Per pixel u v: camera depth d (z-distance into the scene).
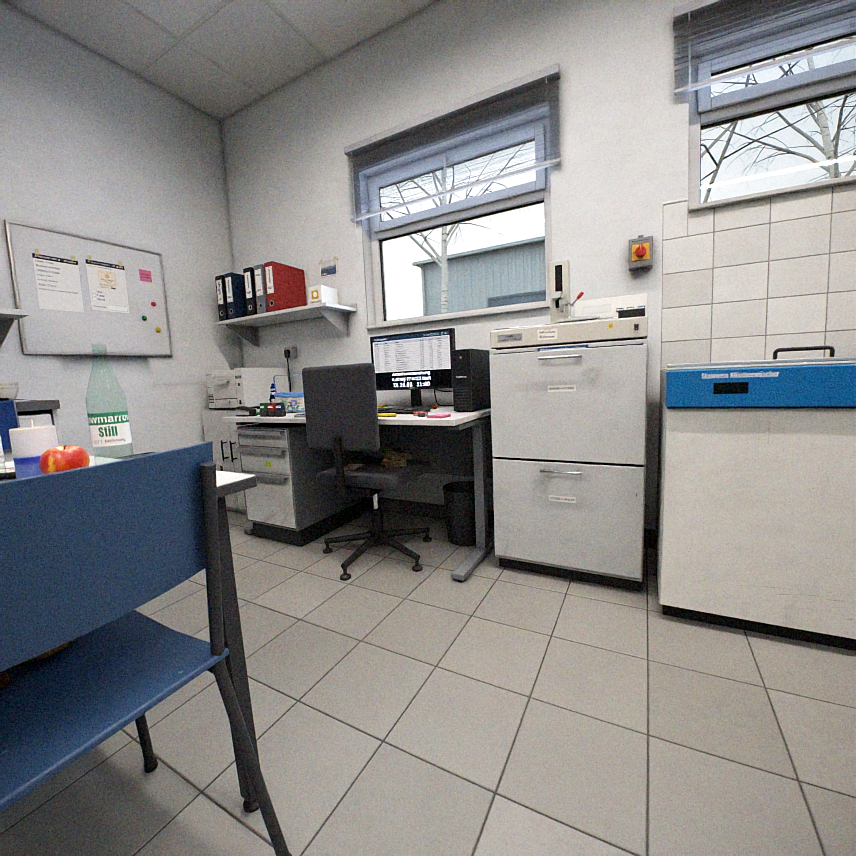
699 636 1.329
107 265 2.411
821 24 1.520
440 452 2.403
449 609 1.574
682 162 1.739
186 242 2.857
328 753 0.974
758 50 1.609
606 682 1.157
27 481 0.412
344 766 0.938
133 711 0.558
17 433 0.776
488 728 1.025
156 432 2.708
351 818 0.820
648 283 1.866
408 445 2.504
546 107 1.930
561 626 1.430
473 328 2.308
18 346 2.072
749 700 1.056
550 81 1.933
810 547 1.192
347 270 2.673
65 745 0.504
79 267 2.287
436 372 2.183
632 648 1.294
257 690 1.190
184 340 2.865
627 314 1.523
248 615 1.591
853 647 1.206
